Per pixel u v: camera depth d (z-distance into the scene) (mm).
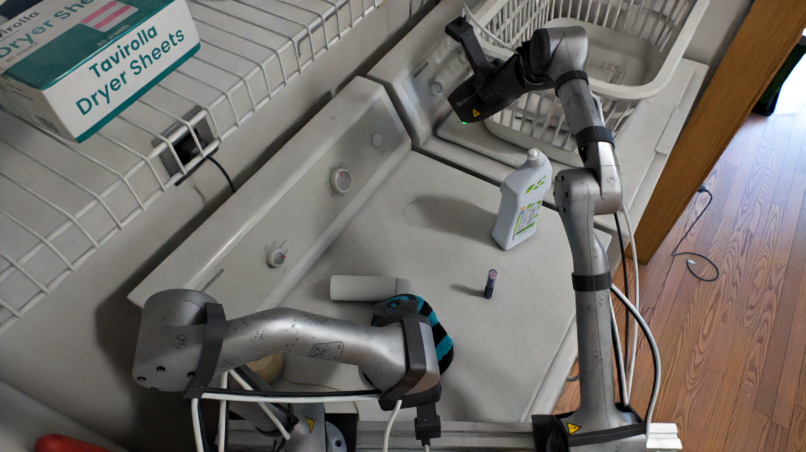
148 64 492
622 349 1936
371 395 552
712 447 1728
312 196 1068
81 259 444
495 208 1179
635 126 1291
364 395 550
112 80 466
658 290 2077
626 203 1150
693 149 1658
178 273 904
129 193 908
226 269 942
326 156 1086
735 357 1906
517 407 917
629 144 1255
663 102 1340
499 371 956
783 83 2788
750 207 2307
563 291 1050
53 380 939
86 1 490
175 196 1005
